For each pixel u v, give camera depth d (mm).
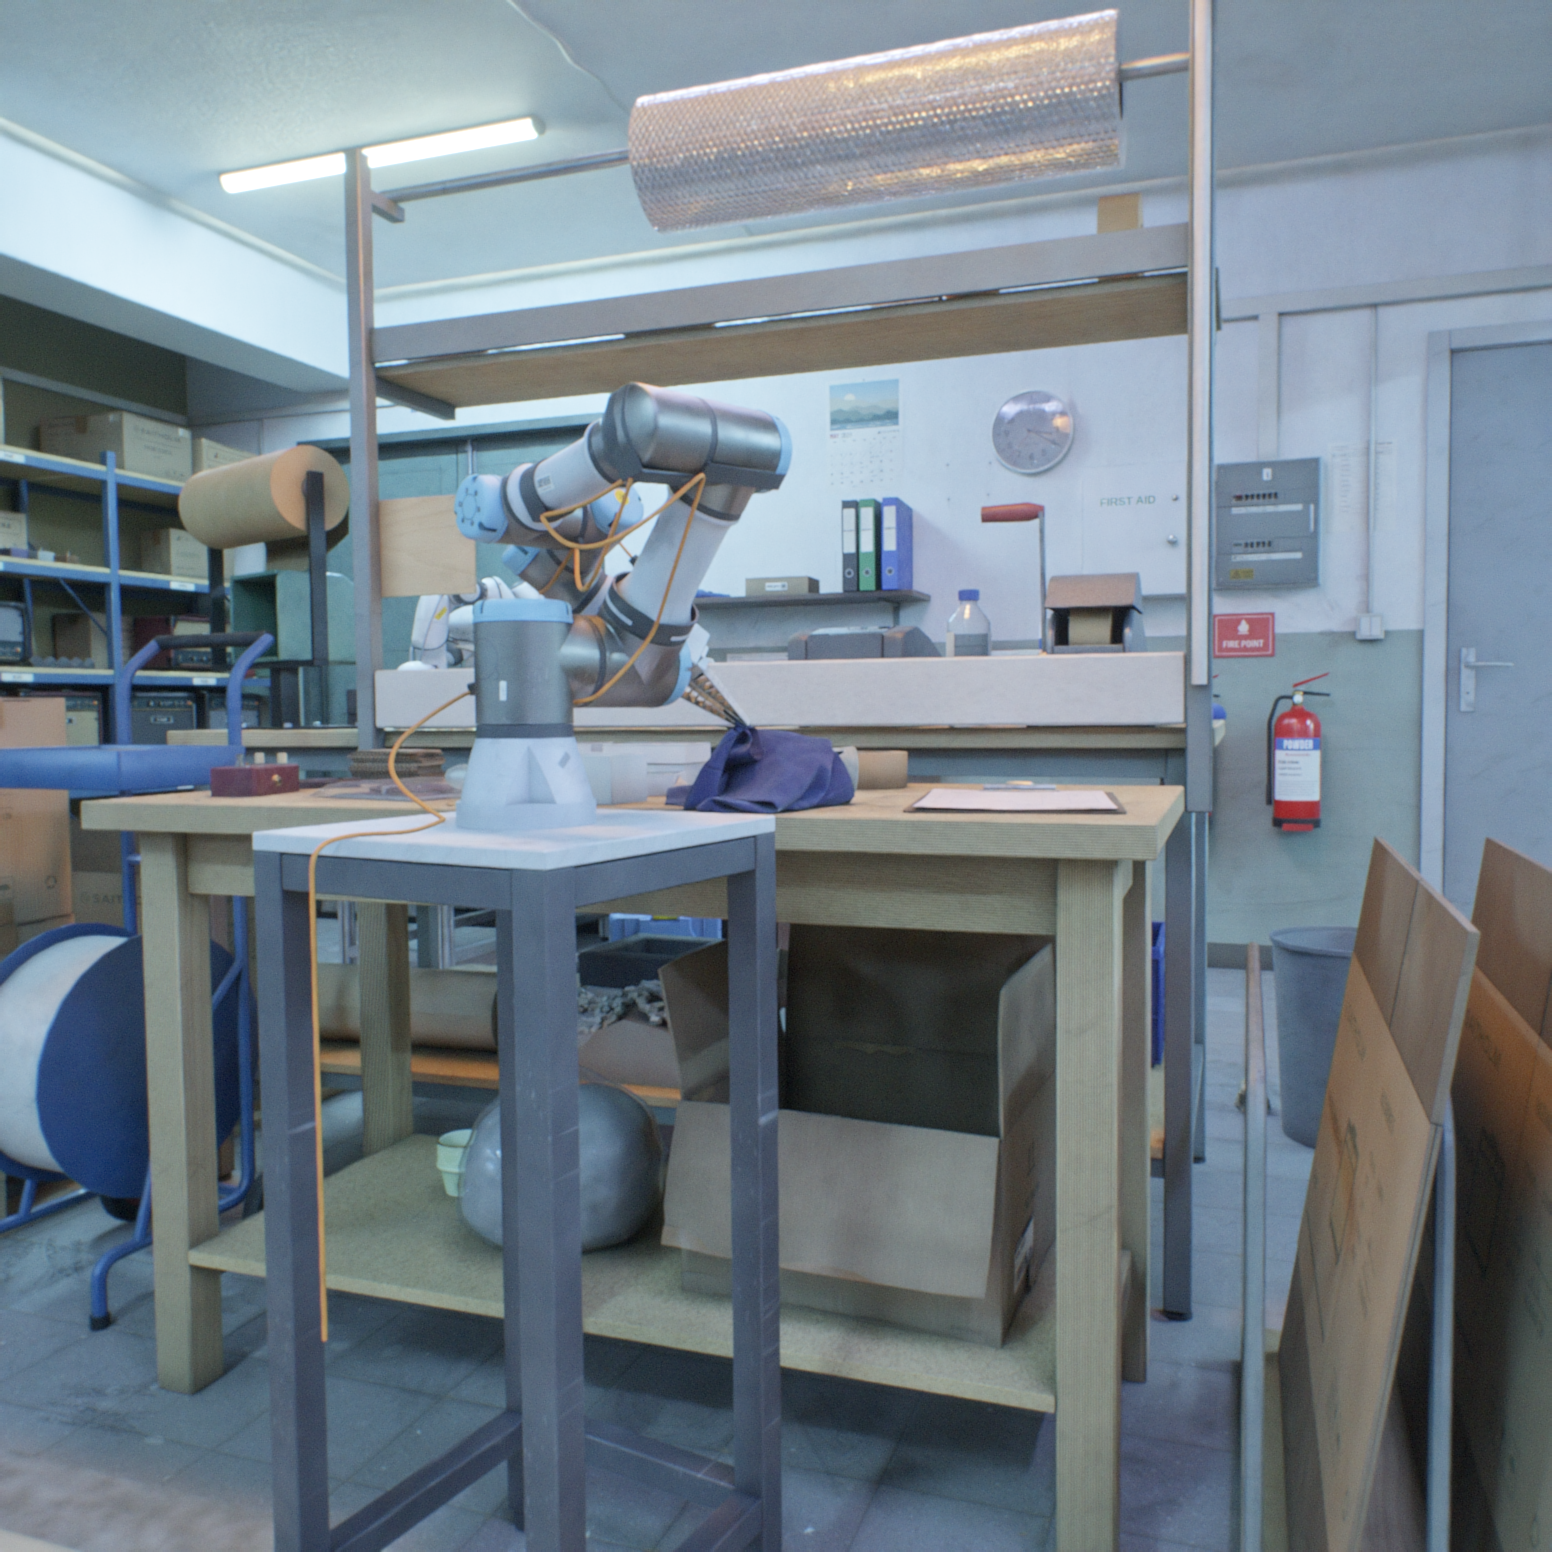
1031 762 1952
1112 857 1237
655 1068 2237
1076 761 1929
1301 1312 1546
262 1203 2144
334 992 2513
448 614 4319
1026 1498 1491
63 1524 1460
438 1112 2948
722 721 2048
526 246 4987
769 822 1258
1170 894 1888
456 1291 1590
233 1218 2341
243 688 5826
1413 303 4166
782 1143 1509
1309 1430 1316
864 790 1748
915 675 1939
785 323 2014
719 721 2050
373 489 2263
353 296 2237
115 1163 1991
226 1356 1838
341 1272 1647
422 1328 1916
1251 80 3716
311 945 1062
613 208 4618
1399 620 4225
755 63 3590
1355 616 4269
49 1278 2099
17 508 5008
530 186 4417
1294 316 4286
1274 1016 3775
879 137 1931
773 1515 1287
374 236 4867
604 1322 1510
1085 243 1839
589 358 2173
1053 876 1329
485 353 2197
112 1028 1983
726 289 2025
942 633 4738
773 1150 1275
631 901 1493
